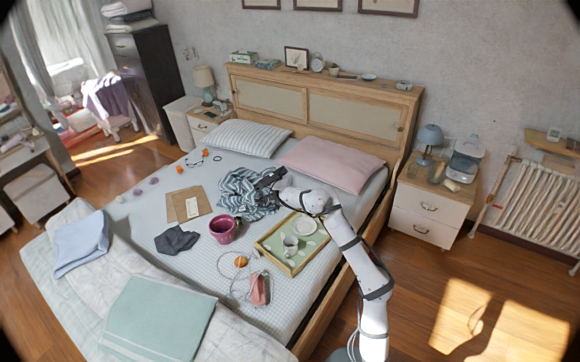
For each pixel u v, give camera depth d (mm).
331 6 1841
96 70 4031
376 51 1858
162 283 1193
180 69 3147
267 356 965
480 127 1737
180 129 3053
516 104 1541
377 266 883
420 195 1812
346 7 1802
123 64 2988
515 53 1407
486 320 1593
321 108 2151
